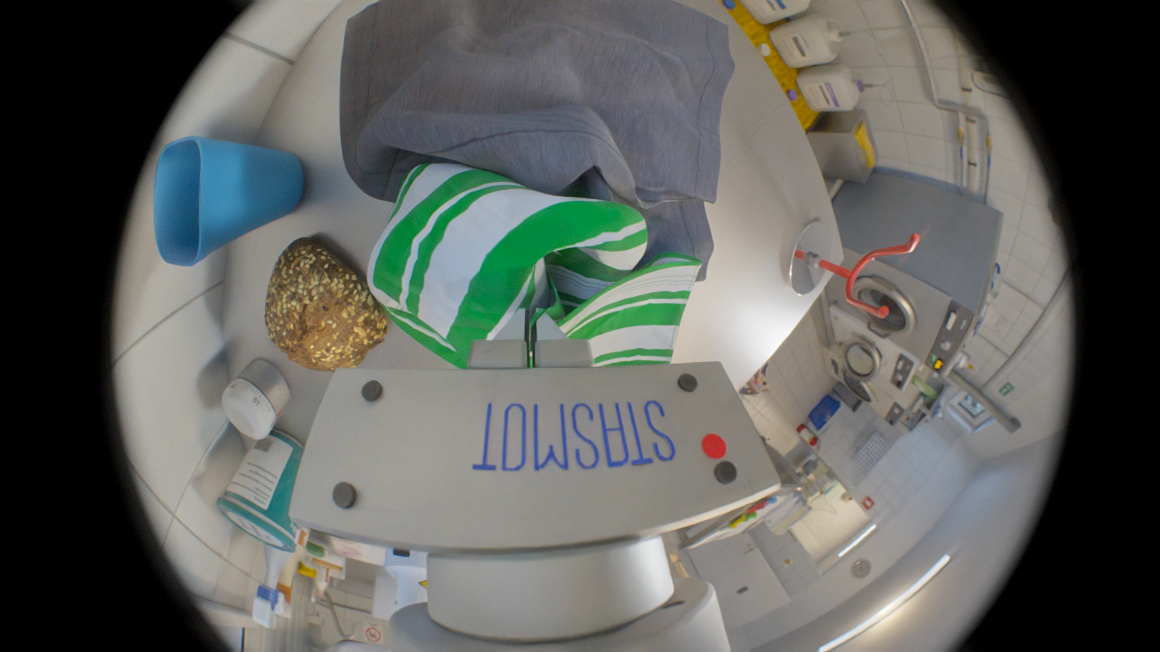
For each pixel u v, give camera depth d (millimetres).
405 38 73
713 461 58
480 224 98
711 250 208
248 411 103
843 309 1414
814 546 4286
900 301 777
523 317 107
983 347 656
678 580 54
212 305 83
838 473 2551
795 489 1491
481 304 121
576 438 58
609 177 124
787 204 218
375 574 469
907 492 1595
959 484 972
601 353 219
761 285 263
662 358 237
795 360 2104
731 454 60
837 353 1965
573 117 116
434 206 100
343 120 89
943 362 660
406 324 176
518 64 96
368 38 61
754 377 1898
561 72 111
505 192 101
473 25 80
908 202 685
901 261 705
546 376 69
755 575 2354
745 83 144
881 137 692
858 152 755
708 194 178
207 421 85
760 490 53
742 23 530
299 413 178
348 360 160
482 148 98
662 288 193
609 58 112
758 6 421
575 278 166
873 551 1554
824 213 238
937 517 1047
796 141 182
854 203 977
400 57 80
